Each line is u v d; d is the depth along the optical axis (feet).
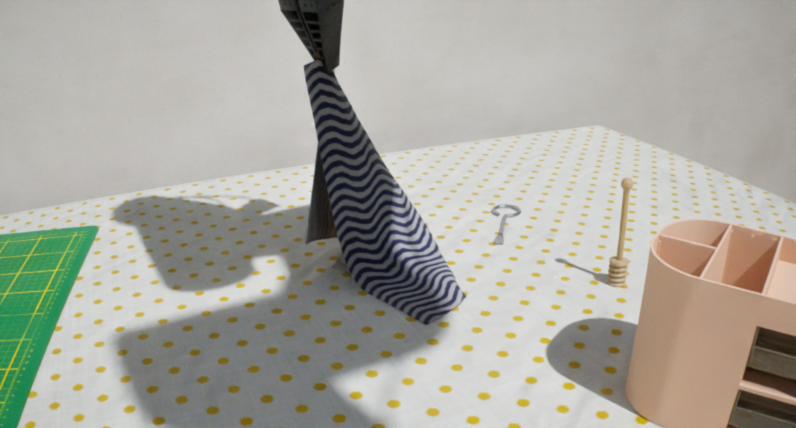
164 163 3.254
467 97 3.864
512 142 3.639
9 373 1.553
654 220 2.557
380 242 2.166
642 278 2.094
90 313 1.911
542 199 2.802
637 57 4.318
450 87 3.797
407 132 3.778
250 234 2.498
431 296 2.005
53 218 2.673
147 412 1.472
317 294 2.053
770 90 5.112
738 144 5.112
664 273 1.317
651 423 1.405
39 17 2.735
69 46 2.851
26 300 1.950
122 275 2.165
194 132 3.270
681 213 2.621
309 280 2.142
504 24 3.806
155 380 1.600
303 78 3.421
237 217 2.662
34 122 2.888
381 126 3.698
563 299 1.989
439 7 3.603
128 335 1.801
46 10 2.740
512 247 2.355
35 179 2.976
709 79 4.707
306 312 1.948
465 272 2.180
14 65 2.753
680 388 1.333
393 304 1.982
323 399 1.551
